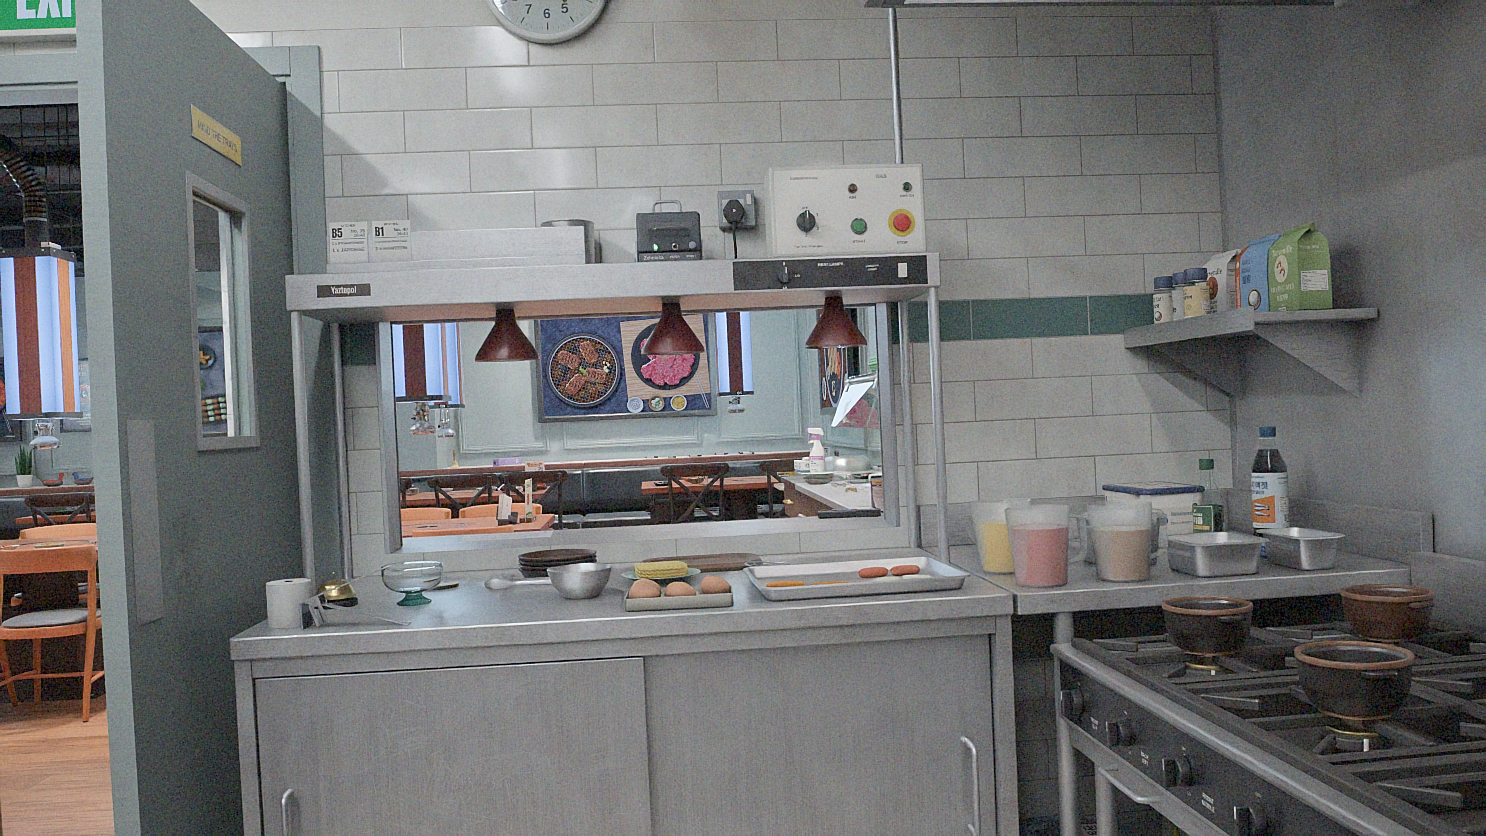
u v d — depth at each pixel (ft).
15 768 14.219
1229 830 4.724
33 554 16.341
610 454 33.862
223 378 32.704
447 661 6.562
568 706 6.640
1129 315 9.366
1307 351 7.628
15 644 18.093
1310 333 7.630
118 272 5.885
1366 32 7.393
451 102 8.907
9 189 29.586
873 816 6.891
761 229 9.112
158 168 6.434
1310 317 7.369
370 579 8.670
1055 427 9.316
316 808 6.521
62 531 20.930
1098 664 6.171
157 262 6.374
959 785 6.934
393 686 6.556
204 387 32.659
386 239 7.872
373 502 8.865
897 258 8.071
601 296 7.901
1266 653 6.164
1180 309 8.760
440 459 32.381
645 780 6.678
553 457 33.723
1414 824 3.619
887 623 6.775
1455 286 6.690
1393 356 7.297
